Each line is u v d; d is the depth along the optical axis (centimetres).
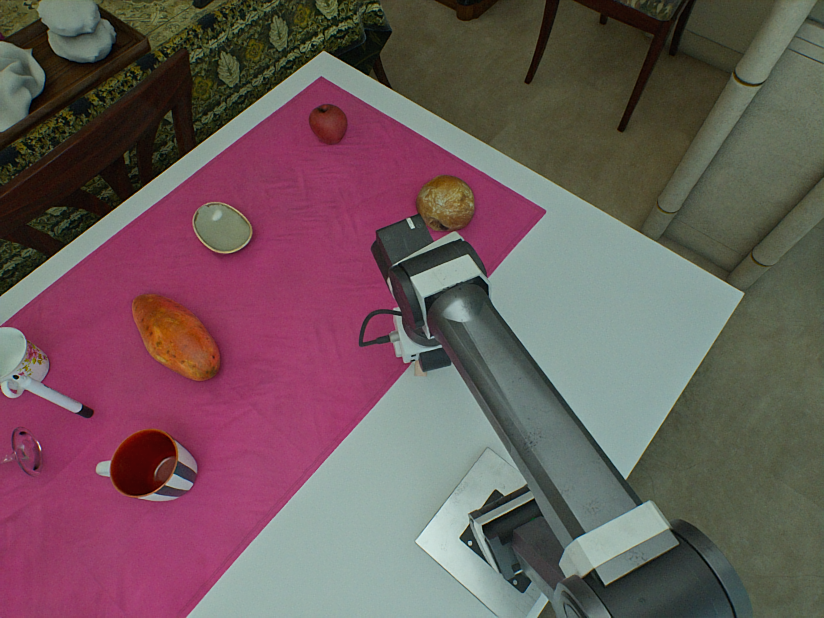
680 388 77.6
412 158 98.7
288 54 151.7
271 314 84.7
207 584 67.5
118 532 70.6
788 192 146.5
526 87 223.0
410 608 65.8
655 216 177.2
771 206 152.8
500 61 230.7
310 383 79.3
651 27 178.2
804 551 141.4
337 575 67.7
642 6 175.0
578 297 84.8
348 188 95.8
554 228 90.9
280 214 93.6
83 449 75.7
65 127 115.1
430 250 45.5
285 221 92.9
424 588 66.7
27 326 84.9
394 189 95.5
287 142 101.3
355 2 151.9
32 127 112.4
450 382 78.9
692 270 86.5
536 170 202.7
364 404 77.7
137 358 81.9
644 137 208.8
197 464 74.3
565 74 226.0
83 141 92.4
